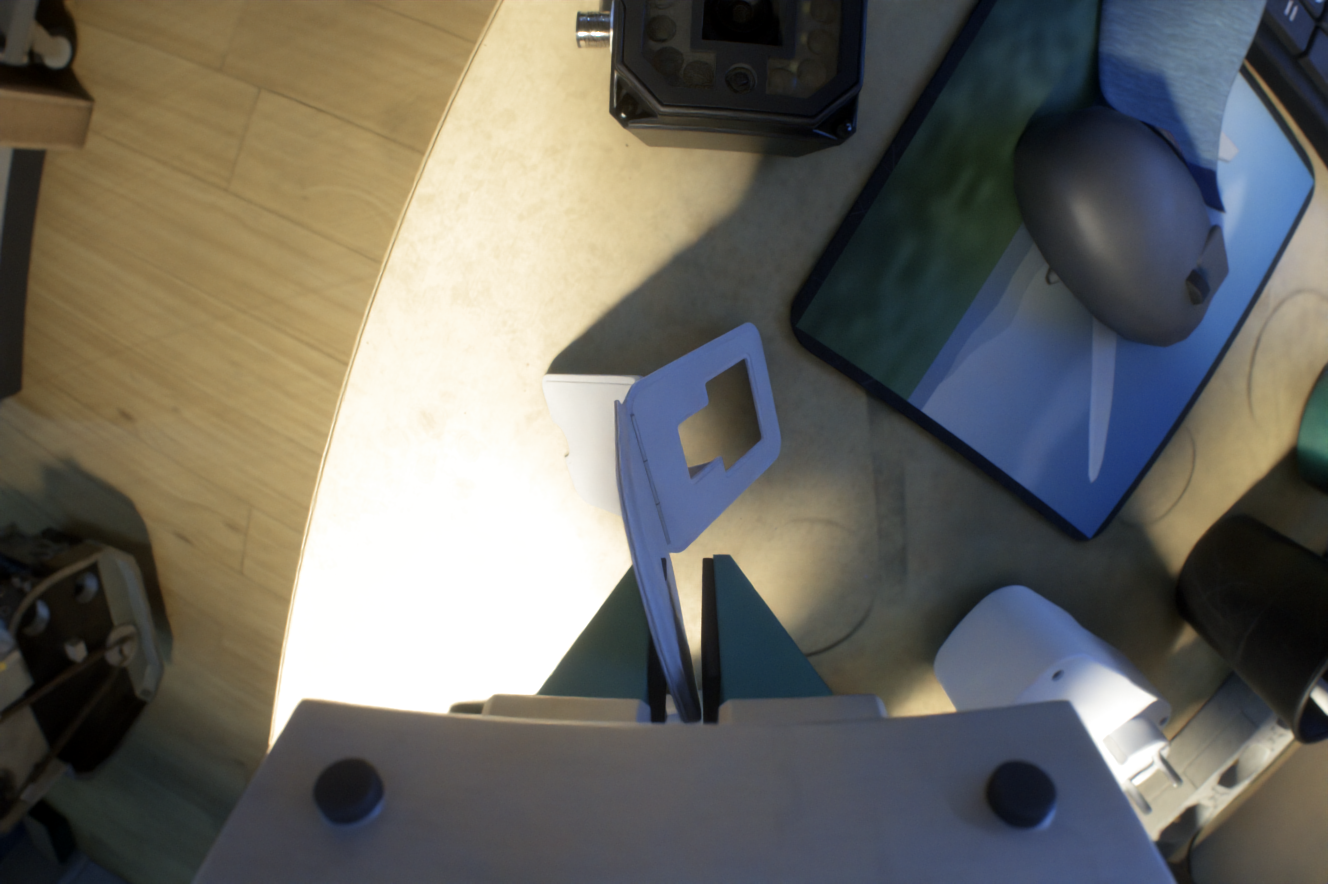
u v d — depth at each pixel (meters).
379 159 0.827
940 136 0.172
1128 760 0.204
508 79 0.170
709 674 0.085
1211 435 0.213
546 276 0.196
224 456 1.027
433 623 0.252
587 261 0.194
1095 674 0.196
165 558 1.126
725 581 0.103
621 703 0.073
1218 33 0.136
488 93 0.172
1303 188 0.164
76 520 1.095
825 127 0.145
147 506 1.074
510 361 0.207
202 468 1.037
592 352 0.206
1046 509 0.225
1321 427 0.193
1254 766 0.257
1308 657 0.158
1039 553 0.236
